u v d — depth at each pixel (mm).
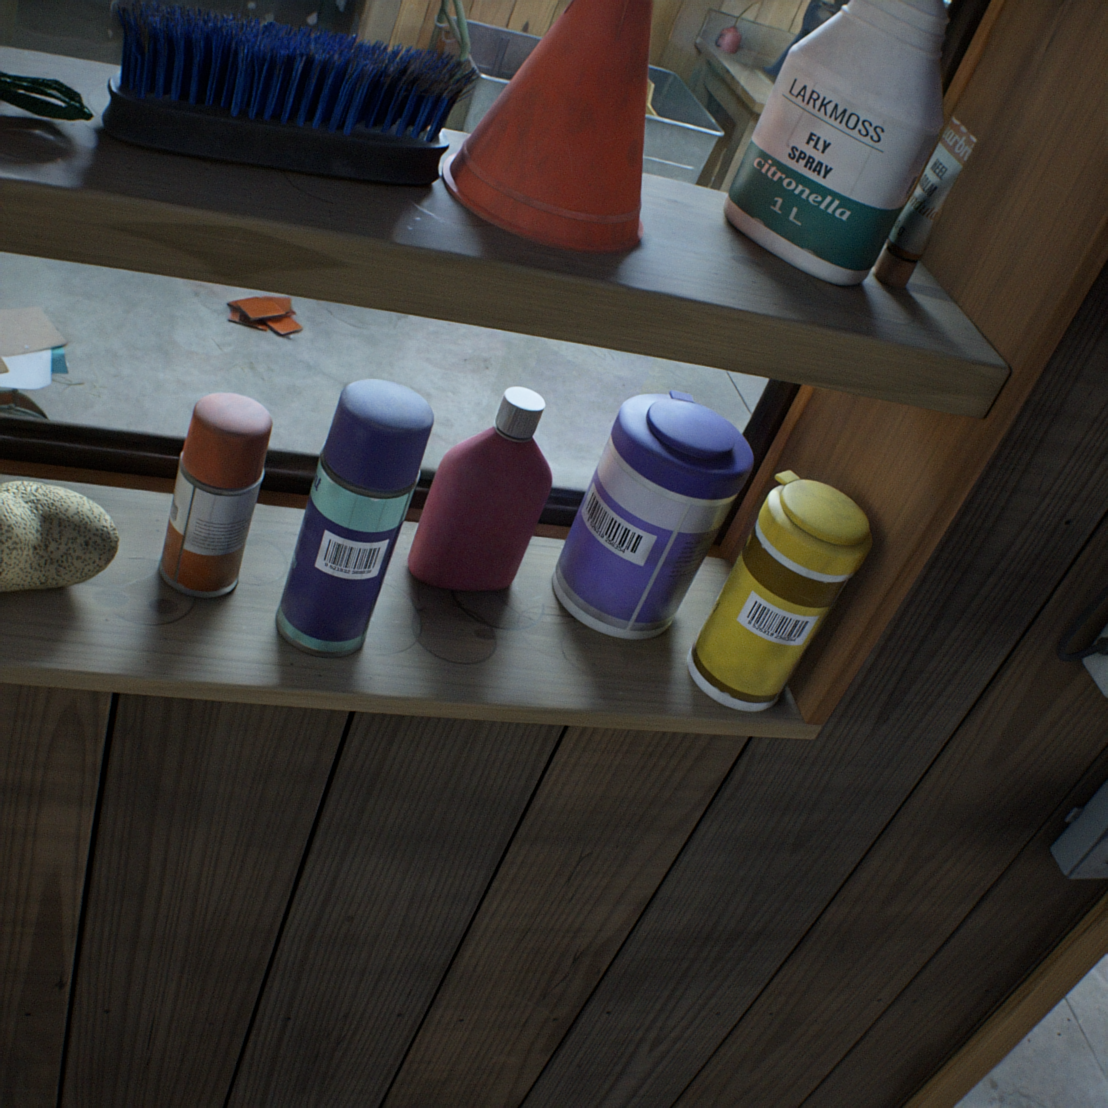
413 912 1201
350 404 829
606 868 1220
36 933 1110
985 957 1523
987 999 1604
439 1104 1463
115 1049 1257
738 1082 1592
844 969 1456
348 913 1181
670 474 958
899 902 1385
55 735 961
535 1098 1502
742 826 1224
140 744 987
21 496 864
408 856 1144
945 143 854
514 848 1169
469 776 1091
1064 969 1557
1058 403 963
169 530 917
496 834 1150
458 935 1241
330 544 872
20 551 841
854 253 844
